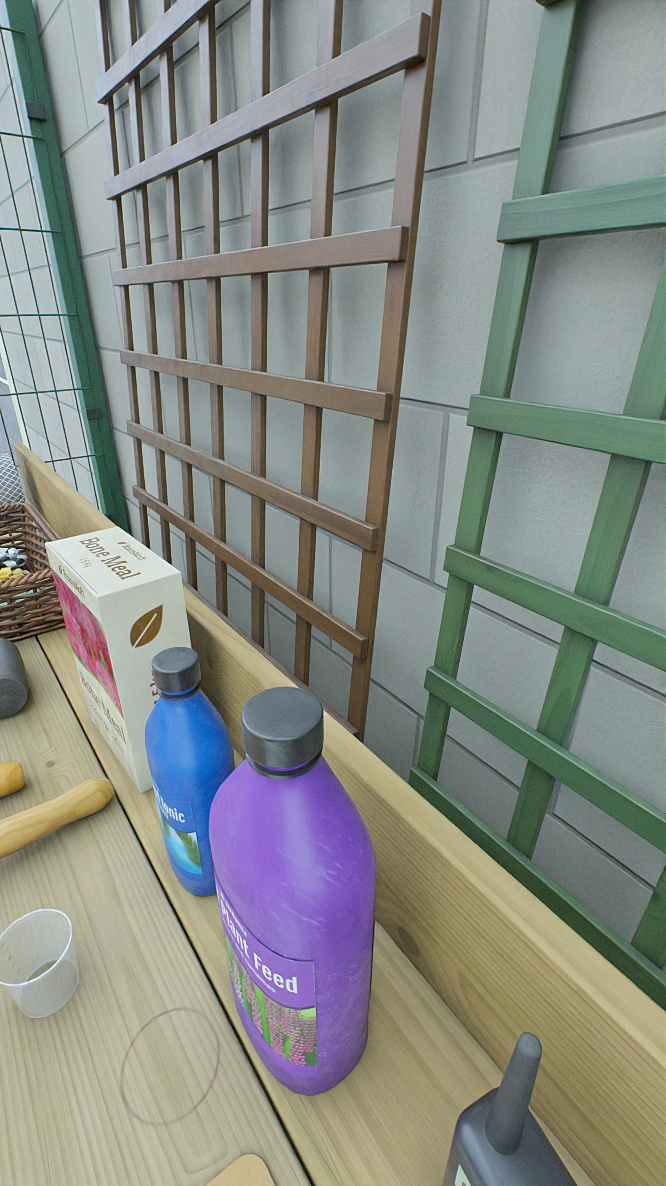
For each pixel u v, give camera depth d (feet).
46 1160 0.979
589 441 1.486
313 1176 0.962
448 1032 1.149
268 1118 1.029
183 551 4.900
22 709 2.079
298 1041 0.957
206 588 4.689
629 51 1.328
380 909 1.321
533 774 1.913
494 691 2.284
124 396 5.027
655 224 1.268
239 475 2.986
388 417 2.024
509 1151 0.705
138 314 4.230
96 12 3.308
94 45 3.580
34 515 3.045
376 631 2.847
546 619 1.976
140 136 3.218
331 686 3.396
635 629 1.488
